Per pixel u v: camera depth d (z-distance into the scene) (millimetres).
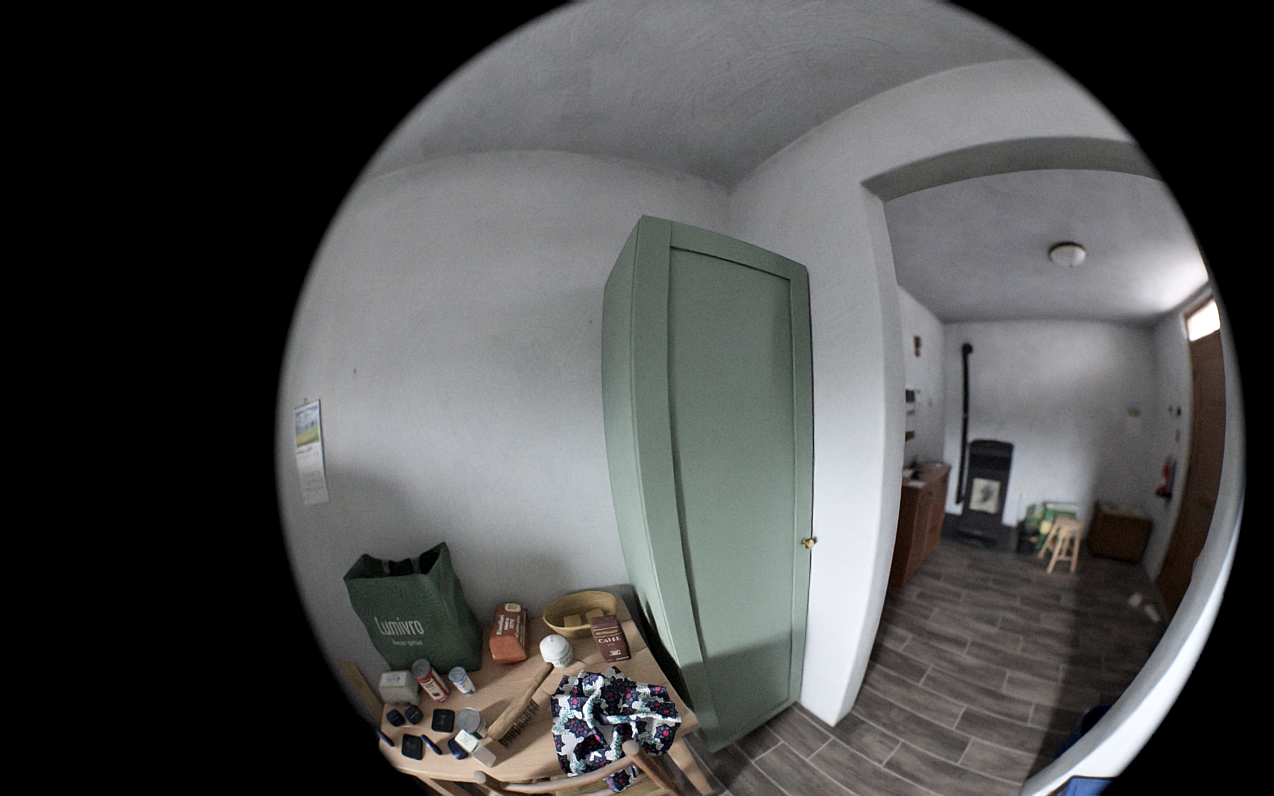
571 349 729
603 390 785
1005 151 242
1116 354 1271
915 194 879
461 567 519
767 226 854
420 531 424
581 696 406
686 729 411
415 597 277
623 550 873
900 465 748
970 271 1527
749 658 778
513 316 585
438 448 479
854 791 510
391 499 350
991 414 2684
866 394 681
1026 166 249
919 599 1730
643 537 579
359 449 250
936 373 2785
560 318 686
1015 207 681
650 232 455
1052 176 352
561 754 253
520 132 297
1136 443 1178
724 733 749
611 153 596
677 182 822
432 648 264
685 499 596
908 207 996
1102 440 1569
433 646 269
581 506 799
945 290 1963
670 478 561
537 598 693
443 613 327
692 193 871
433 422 461
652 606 670
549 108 262
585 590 811
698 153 706
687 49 203
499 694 332
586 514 812
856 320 669
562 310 684
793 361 752
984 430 2778
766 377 702
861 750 714
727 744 758
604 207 682
